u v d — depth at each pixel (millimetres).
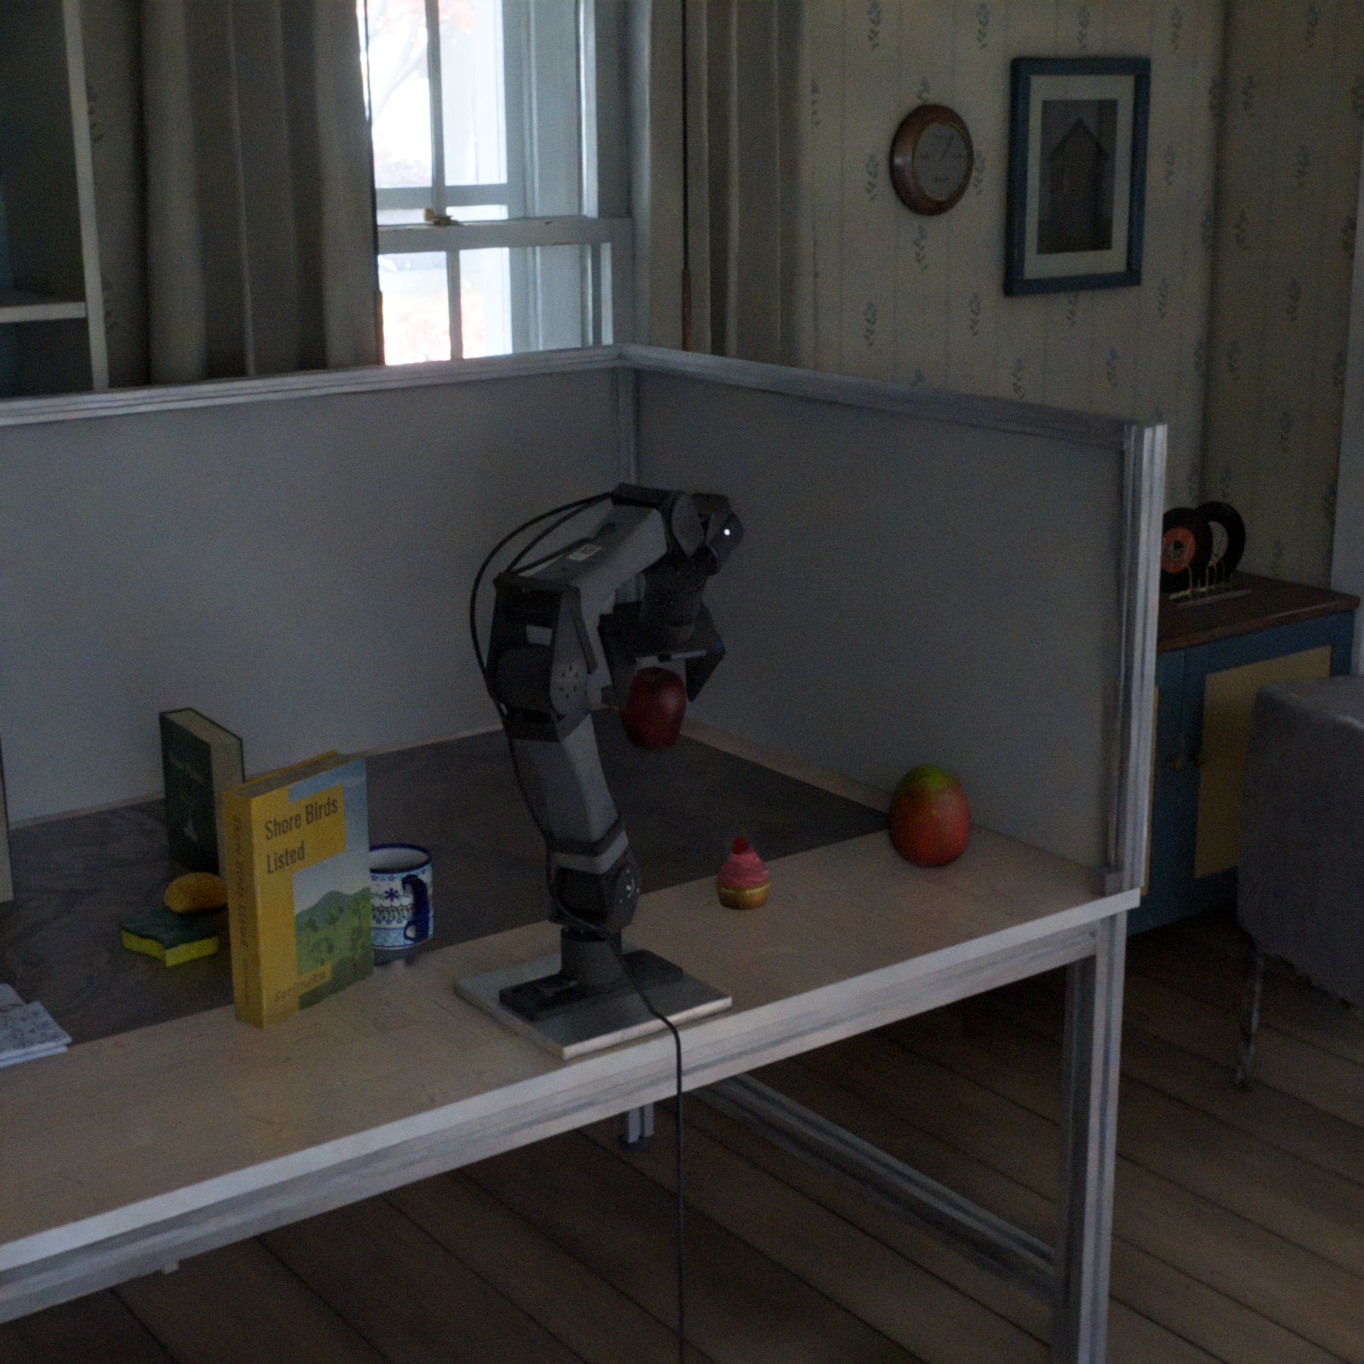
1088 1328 2742
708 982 2338
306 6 3075
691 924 2500
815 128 3842
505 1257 3246
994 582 2725
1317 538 4425
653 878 2643
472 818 2866
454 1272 3205
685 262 3499
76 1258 1872
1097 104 4222
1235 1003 4119
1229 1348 2996
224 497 2953
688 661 2447
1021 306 4231
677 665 3320
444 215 3539
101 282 3133
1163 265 4445
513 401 3193
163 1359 2991
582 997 2240
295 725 3091
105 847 2768
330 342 3181
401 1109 2052
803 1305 3110
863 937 2458
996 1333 3036
